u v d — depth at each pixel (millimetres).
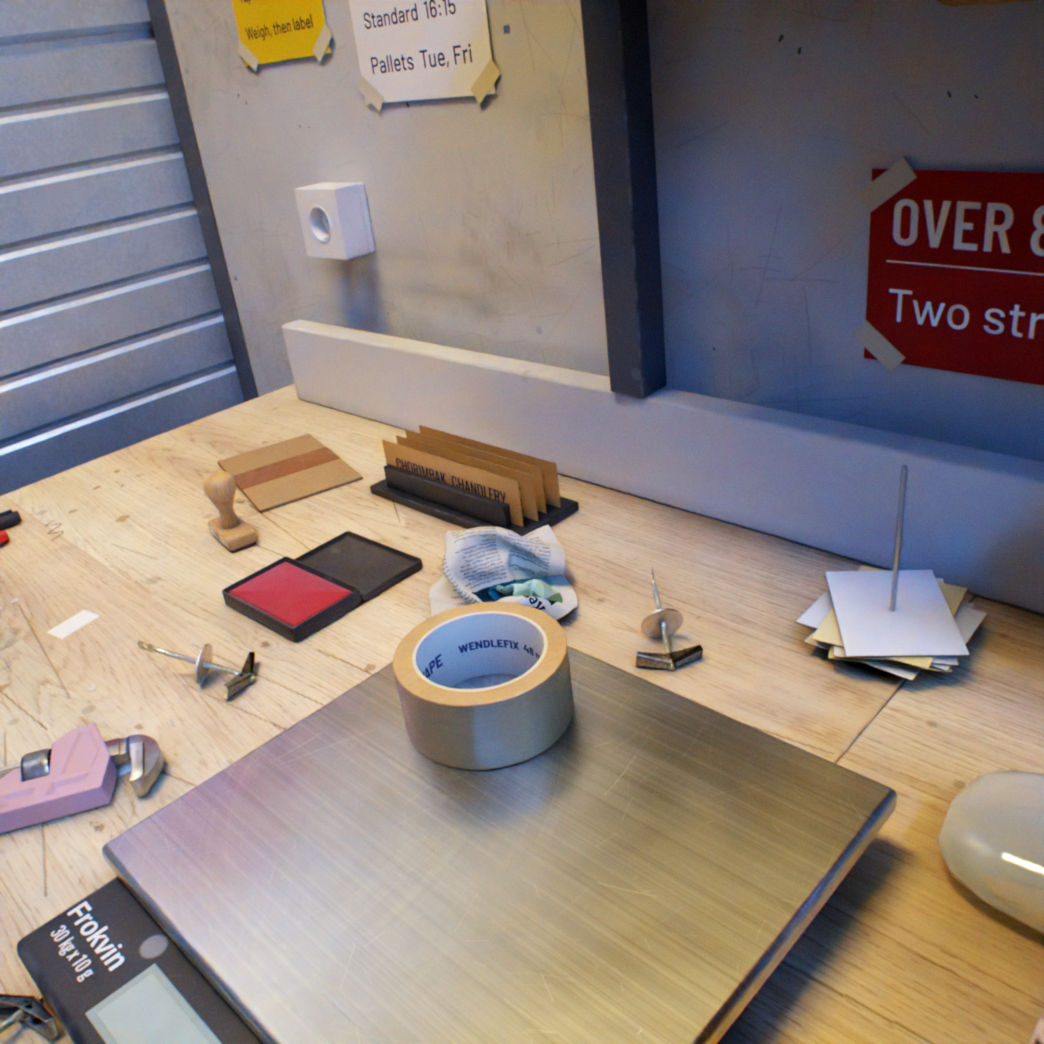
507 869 461
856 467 735
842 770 495
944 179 648
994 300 658
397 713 582
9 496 1113
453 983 406
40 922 520
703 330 853
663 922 422
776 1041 414
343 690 692
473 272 1037
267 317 1392
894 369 738
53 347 1310
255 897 461
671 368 898
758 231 773
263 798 525
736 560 796
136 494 1072
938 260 675
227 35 1178
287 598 795
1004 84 599
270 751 562
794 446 769
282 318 1363
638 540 846
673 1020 378
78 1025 421
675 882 442
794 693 632
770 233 766
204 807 523
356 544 893
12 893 542
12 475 1312
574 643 714
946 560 712
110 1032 415
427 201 1042
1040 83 584
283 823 506
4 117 1192
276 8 1082
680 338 875
